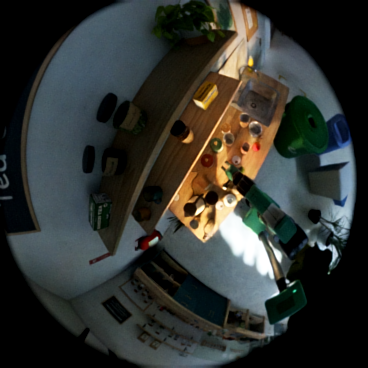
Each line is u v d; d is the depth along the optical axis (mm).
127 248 1156
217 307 1269
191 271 2038
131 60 206
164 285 1779
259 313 991
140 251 1763
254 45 470
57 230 282
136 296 1374
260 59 678
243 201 1489
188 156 569
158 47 217
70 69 91
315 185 757
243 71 725
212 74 473
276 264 286
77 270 506
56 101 117
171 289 1698
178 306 1169
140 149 294
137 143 301
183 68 226
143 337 546
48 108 106
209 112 506
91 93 196
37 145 121
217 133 945
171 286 1694
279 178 1291
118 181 347
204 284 1874
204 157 923
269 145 719
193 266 2017
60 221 291
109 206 366
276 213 248
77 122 215
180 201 1137
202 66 200
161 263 2277
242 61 586
